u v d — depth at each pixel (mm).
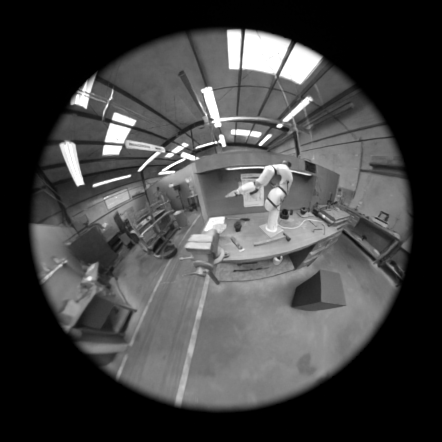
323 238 342
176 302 697
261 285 867
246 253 559
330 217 428
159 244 2161
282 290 643
